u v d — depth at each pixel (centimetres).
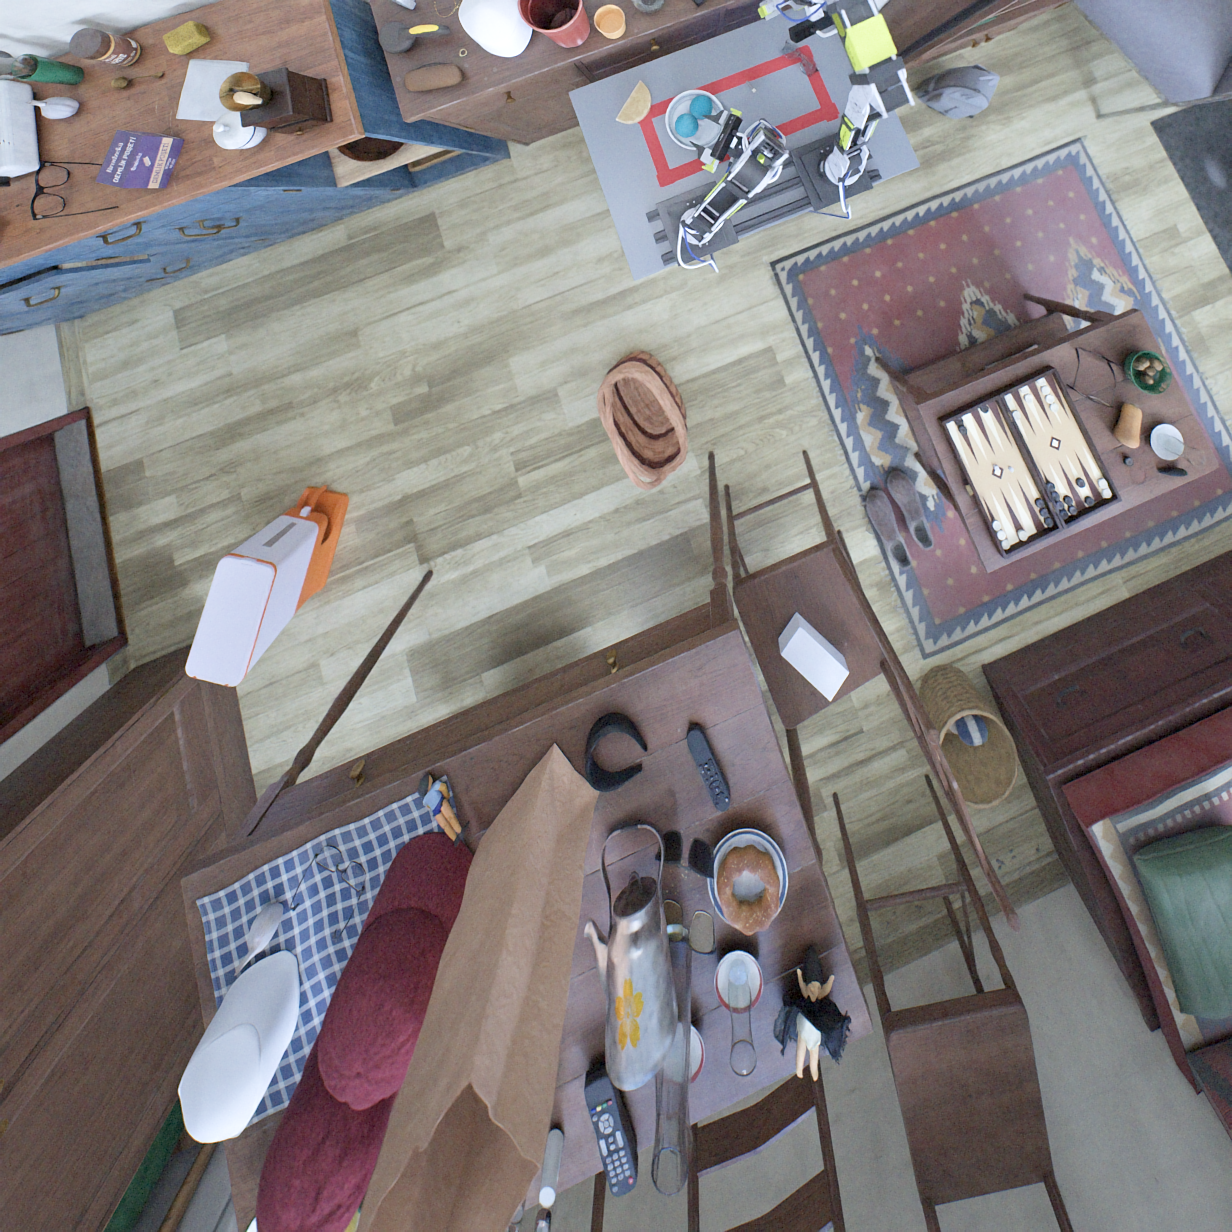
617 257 179.6
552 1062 62.2
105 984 113.8
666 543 164.2
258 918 85.4
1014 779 139.4
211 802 141.7
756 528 165.0
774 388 172.3
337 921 87.6
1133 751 128.2
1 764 129.2
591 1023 85.4
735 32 117.3
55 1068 104.6
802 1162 119.7
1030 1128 105.9
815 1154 120.0
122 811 125.5
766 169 71.0
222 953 86.7
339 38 105.6
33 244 94.3
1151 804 117.7
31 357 161.5
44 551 157.3
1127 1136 108.9
